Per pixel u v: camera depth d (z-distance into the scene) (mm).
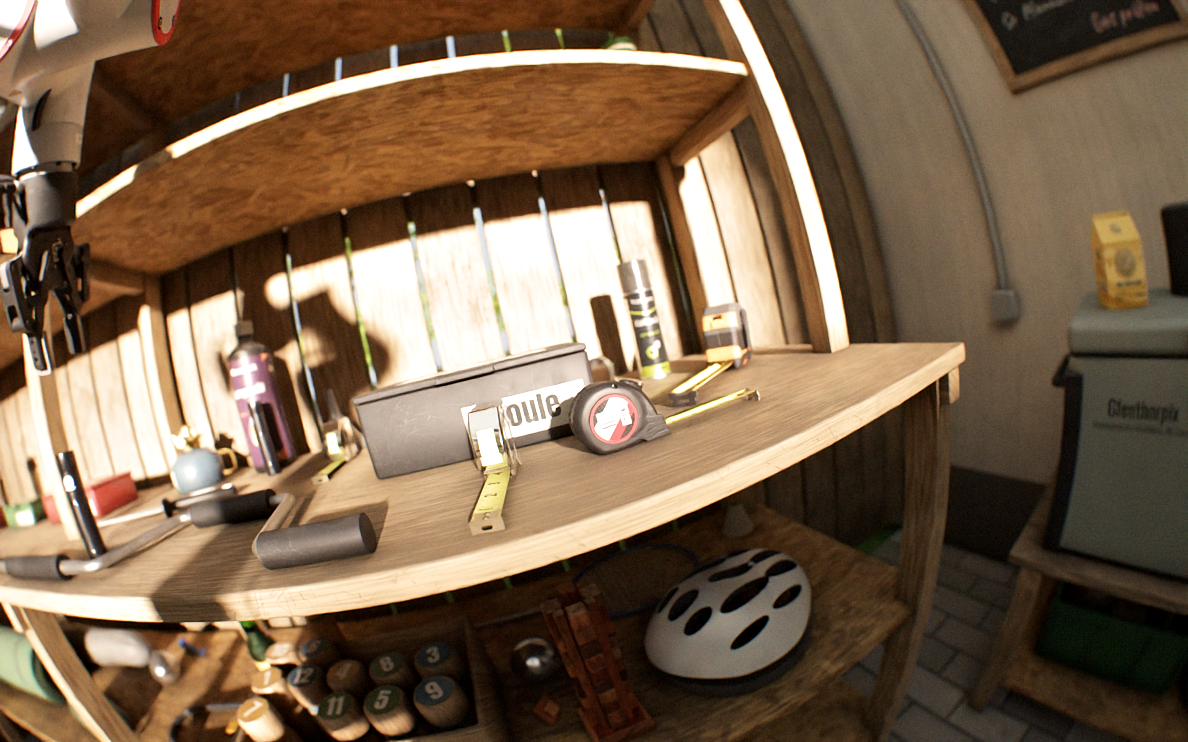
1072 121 355
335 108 351
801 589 426
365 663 421
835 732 461
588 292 789
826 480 988
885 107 856
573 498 252
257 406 470
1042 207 519
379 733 278
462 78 385
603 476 280
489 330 735
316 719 283
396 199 679
